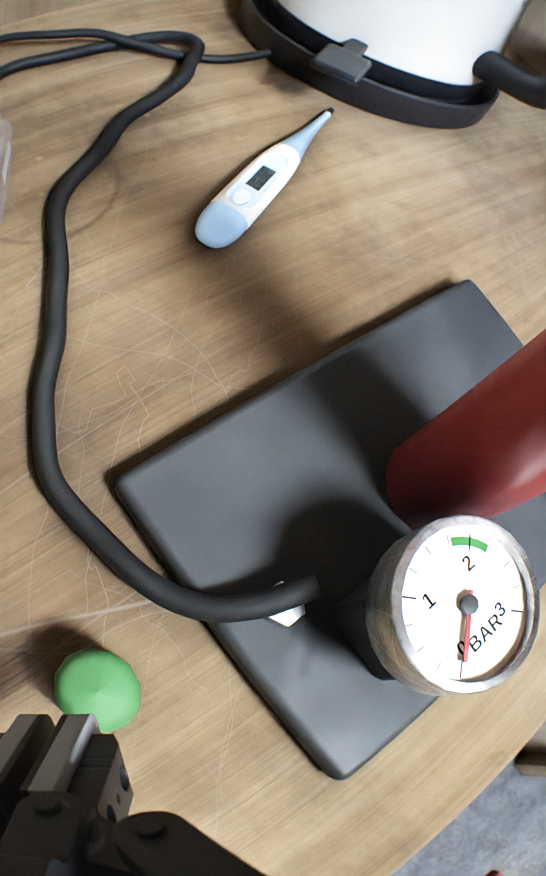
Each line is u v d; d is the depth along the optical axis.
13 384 0.199
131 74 0.271
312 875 0.166
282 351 0.233
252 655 0.178
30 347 0.205
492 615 0.160
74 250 0.223
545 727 1.032
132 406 0.208
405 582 0.156
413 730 0.195
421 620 0.154
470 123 0.330
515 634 0.160
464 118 0.319
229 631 0.180
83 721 0.118
